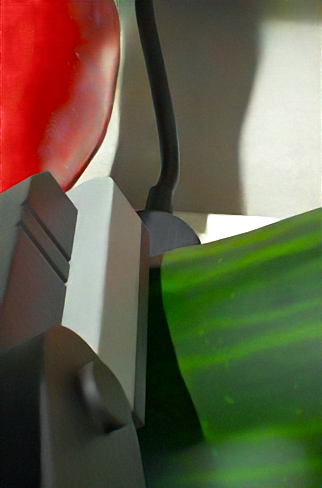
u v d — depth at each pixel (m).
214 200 0.504
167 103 0.461
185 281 0.121
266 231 0.122
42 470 0.078
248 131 0.521
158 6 0.558
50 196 0.120
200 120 0.525
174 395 0.116
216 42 0.546
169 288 0.122
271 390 0.111
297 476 0.109
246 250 0.120
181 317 0.118
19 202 0.114
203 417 0.114
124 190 0.509
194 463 0.114
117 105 0.532
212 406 0.114
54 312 0.106
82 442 0.084
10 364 0.087
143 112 0.529
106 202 0.122
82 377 0.087
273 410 0.111
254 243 0.120
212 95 0.531
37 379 0.084
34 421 0.082
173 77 0.537
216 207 0.502
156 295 0.122
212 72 0.538
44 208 0.117
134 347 0.106
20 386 0.085
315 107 0.525
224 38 0.547
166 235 0.421
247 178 0.509
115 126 0.526
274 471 0.110
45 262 0.110
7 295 0.099
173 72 0.539
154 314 0.120
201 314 0.117
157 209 0.438
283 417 0.110
